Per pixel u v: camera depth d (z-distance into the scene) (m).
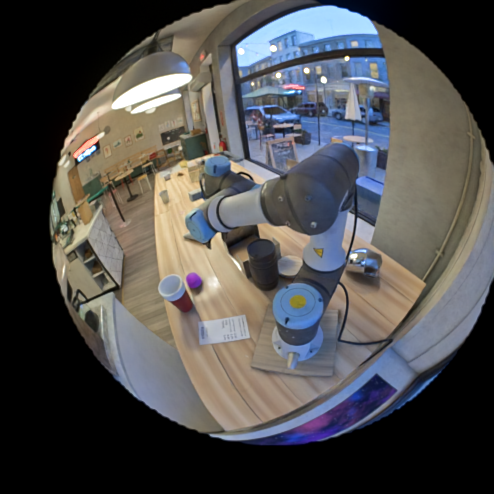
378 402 0.353
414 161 0.774
